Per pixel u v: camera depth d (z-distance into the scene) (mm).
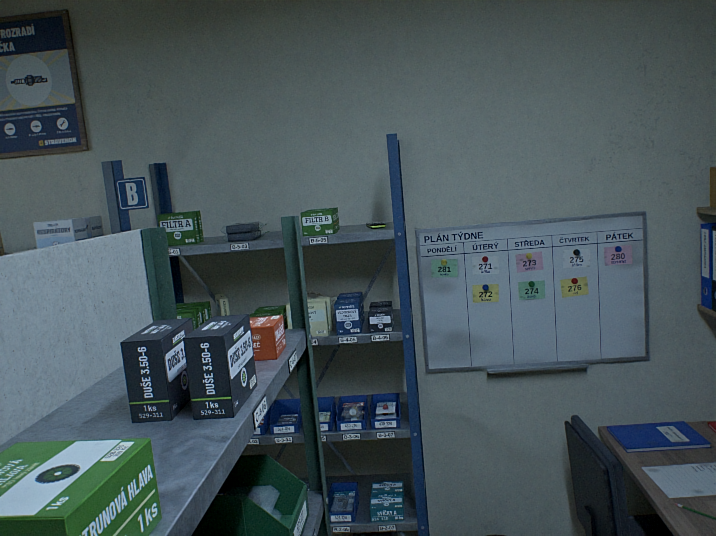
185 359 837
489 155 2445
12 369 786
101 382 966
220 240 2322
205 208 2576
